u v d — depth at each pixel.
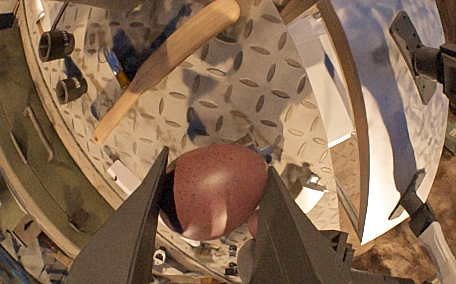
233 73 0.189
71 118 0.233
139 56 0.183
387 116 0.219
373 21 0.151
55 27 0.146
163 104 0.213
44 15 0.124
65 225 0.204
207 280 0.498
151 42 0.174
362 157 0.302
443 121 0.192
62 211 0.211
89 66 0.188
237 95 0.201
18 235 0.395
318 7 0.193
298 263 0.059
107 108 0.220
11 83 0.131
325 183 0.256
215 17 0.131
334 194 0.267
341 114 0.773
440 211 0.659
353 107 0.266
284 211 0.078
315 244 0.060
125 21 0.159
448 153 0.688
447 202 0.565
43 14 0.121
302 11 0.248
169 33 0.169
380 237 1.578
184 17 0.159
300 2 0.240
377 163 0.266
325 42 0.618
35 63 0.175
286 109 0.204
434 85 0.157
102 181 0.301
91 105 0.219
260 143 0.229
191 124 0.224
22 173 0.147
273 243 0.080
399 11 0.124
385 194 0.307
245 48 0.174
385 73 0.186
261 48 0.173
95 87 0.204
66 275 0.917
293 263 0.061
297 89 0.191
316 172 0.246
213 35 0.143
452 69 0.066
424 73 0.137
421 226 0.201
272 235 0.082
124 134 0.239
